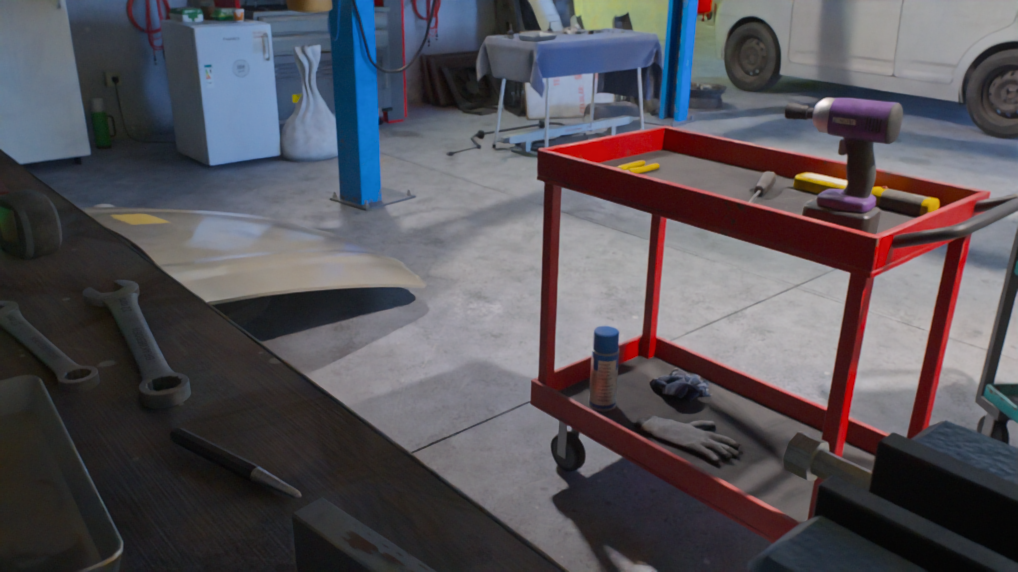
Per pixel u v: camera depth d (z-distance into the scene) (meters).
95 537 0.460
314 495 0.525
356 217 4.069
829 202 1.477
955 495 0.283
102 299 0.788
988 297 3.246
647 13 12.475
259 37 4.823
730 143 1.980
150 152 5.259
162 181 4.625
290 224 3.567
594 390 2.026
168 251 2.706
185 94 4.872
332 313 3.003
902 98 7.735
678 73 6.325
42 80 4.620
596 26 13.128
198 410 0.619
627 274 3.413
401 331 2.871
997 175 5.063
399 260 3.306
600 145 1.972
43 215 0.889
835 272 3.473
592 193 1.758
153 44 5.428
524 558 0.474
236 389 0.649
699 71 9.253
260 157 5.037
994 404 2.161
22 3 4.457
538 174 1.870
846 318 1.398
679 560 1.814
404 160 5.180
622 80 5.898
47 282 0.846
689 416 2.020
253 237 3.047
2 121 4.549
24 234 0.881
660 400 2.090
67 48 4.657
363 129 4.101
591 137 5.898
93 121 5.255
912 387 2.559
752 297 3.206
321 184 4.621
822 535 0.260
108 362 0.687
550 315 1.979
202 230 3.029
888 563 0.249
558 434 2.086
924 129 6.369
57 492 0.509
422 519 0.505
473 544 0.485
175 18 4.840
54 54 4.623
